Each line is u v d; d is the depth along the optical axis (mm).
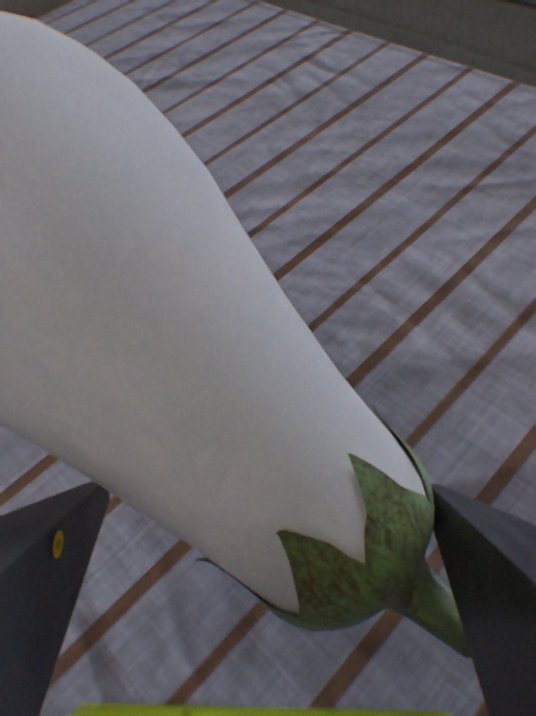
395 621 209
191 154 115
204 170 116
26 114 88
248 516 108
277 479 106
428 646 203
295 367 111
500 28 640
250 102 438
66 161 90
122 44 522
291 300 309
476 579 104
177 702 201
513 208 334
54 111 91
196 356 99
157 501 110
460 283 304
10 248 87
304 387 111
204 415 101
